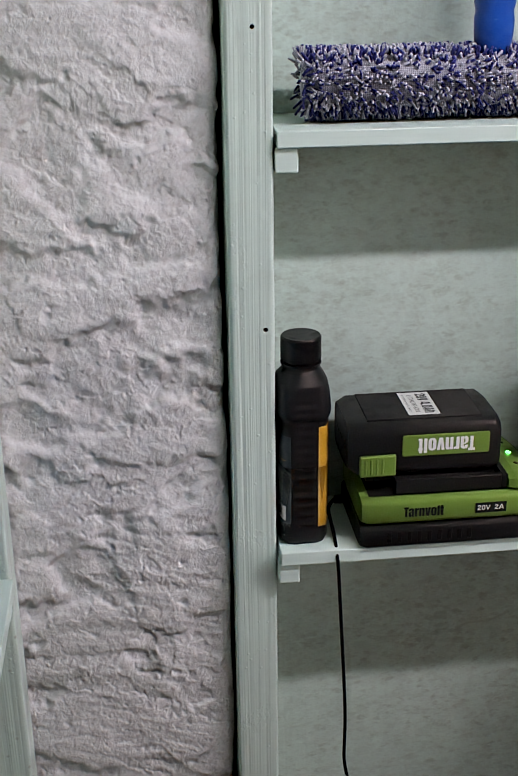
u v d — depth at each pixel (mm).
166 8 854
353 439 980
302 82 898
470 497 1000
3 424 966
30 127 877
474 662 1200
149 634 1059
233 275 920
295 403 962
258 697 1078
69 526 1006
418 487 997
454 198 1008
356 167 988
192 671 1077
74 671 1064
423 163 993
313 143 881
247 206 900
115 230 911
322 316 1036
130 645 1059
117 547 1020
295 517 1005
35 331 935
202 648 1070
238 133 878
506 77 897
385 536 1003
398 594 1158
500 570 1160
